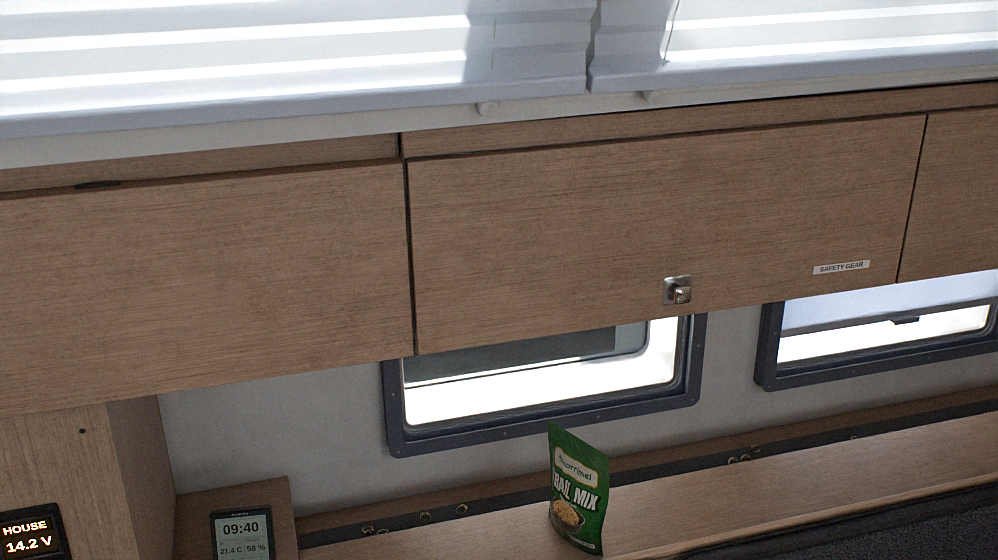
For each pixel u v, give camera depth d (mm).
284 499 1510
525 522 1447
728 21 794
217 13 679
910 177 1189
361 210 986
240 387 1484
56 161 753
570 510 1364
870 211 1192
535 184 1035
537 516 1461
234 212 946
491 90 777
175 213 929
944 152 1189
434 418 1635
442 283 1050
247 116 738
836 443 1642
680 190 1094
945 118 1168
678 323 1698
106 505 1057
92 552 1076
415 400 1715
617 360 1851
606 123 1043
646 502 1491
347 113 791
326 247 991
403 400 1589
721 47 811
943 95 1167
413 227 1012
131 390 991
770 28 816
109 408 1029
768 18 802
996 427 1684
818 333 1953
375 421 1586
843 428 1853
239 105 729
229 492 1530
